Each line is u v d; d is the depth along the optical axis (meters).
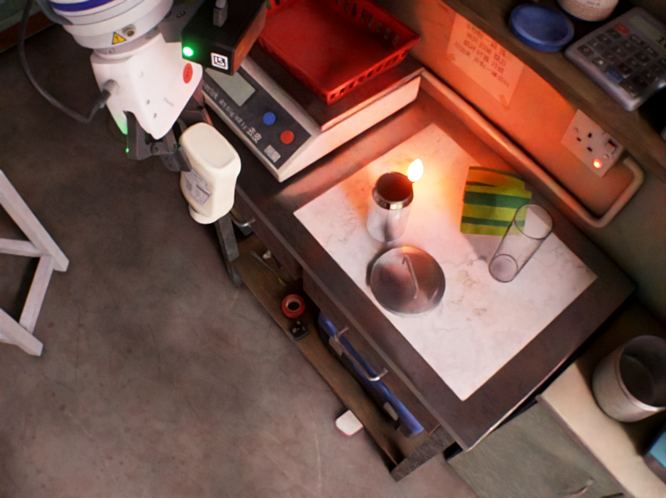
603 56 0.593
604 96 0.585
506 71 0.927
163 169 2.060
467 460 1.398
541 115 0.923
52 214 1.965
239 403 1.684
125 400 1.675
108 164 2.067
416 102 1.120
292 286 1.665
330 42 1.045
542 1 0.655
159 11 0.454
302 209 0.999
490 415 0.843
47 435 1.614
